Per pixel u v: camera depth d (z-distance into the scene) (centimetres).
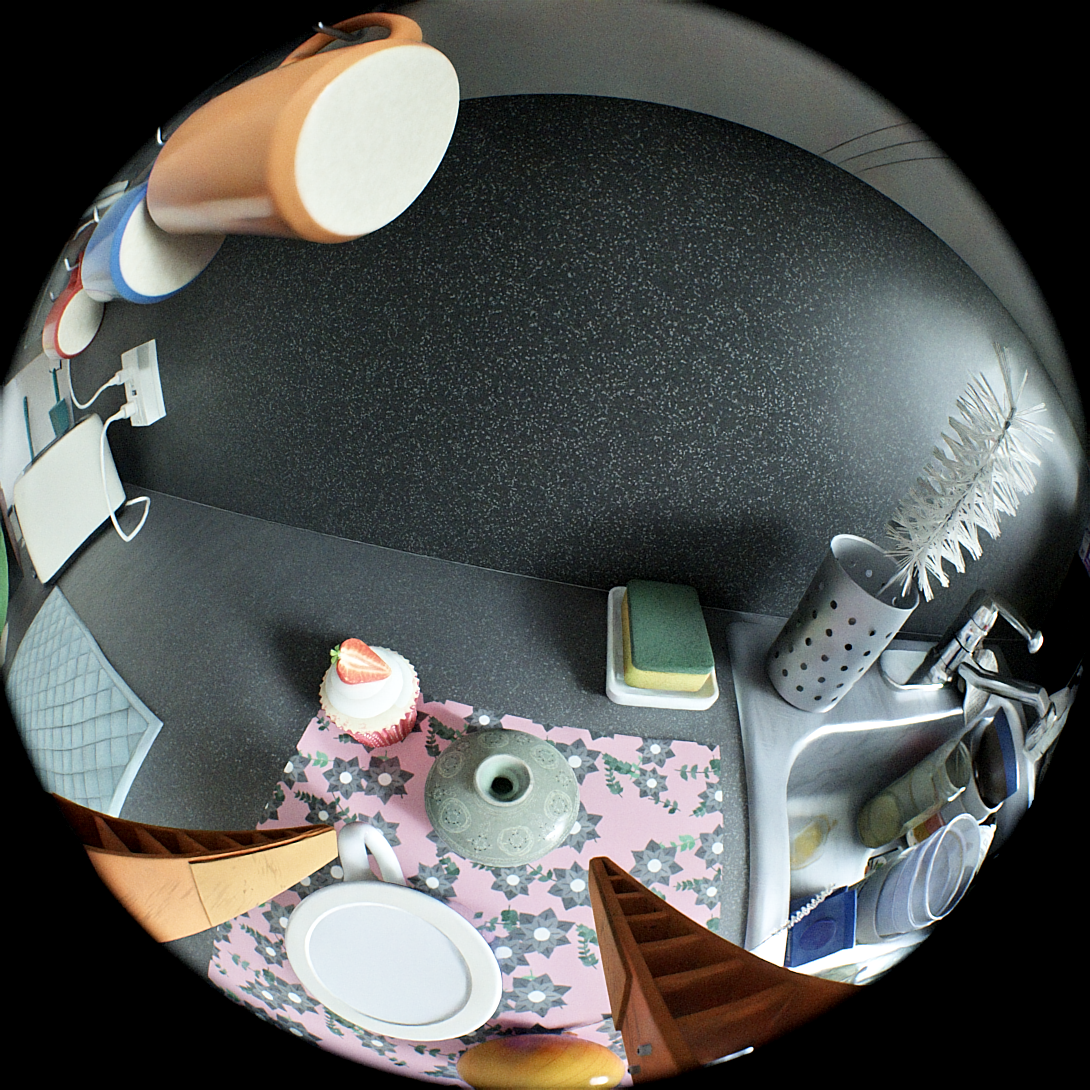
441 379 29.2
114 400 36.3
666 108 13.8
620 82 11.6
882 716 24.6
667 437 28.7
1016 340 10.6
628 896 5.6
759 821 18.8
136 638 23.6
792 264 18.9
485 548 38.0
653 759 23.8
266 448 36.1
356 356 28.9
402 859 16.6
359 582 35.8
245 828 15.0
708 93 10.2
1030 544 20.8
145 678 20.8
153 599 28.3
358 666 20.3
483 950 7.7
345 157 5.5
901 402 21.6
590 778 22.6
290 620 30.6
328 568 36.8
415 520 37.7
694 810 20.4
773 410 25.5
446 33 5.5
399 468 34.6
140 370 28.6
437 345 27.6
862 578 26.8
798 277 19.4
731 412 26.4
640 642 28.0
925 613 31.9
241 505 42.0
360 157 5.9
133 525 37.6
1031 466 16.4
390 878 14.2
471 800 17.3
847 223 15.2
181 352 30.2
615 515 33.4
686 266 21.2
